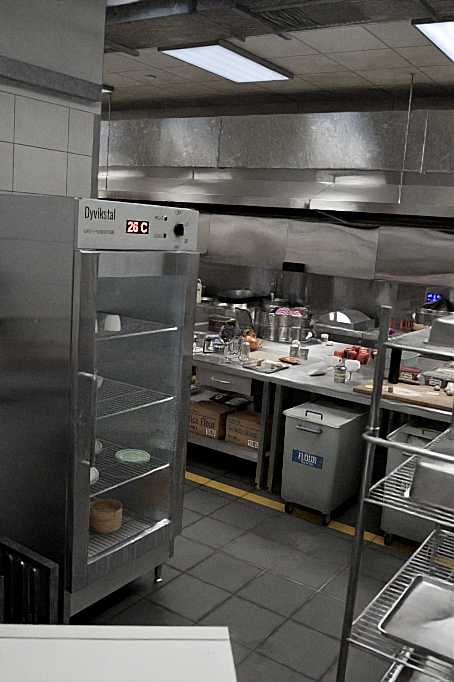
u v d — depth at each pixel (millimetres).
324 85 6532
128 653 1329
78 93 2888
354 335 6383
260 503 4133
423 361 5039
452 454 1808
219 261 8352
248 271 7985
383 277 7150
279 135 7009
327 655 2673
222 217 8253
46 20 2739
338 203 6289
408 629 1843
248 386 4285
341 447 3754
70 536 2477
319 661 2631
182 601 2988
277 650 2683
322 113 6702
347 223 7316
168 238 2684
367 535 3794
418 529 3495
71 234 2290
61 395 2412
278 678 2511
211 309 7312
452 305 6134
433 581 2092
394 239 7032
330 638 2790
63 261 2328
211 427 4640
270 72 5941
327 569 3373
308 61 5650
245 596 3069
